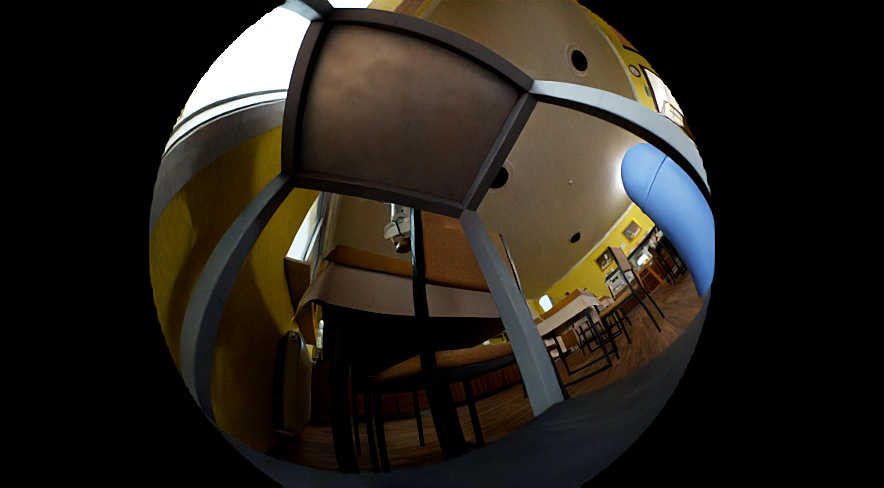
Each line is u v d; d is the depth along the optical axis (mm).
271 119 230
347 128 291
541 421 88
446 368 301
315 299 330
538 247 4062
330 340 837
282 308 693
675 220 344
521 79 234
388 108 282
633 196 658
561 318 1262
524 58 1290
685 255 290
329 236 2686
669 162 316
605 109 122
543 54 1202
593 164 2524
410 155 361
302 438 539
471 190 430
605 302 2035
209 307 87
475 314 526
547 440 53
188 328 50
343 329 348
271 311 535
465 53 202
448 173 407
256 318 388
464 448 459
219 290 109
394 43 188
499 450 65
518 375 3095
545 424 78
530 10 673
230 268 134
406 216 944
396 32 171
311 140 285
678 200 298
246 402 197
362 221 2701
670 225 392
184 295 86
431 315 452
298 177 302
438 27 157
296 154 279
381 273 482
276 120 251
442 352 320
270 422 294
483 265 348
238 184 219
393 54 205
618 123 122
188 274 102
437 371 261
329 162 330
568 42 943
